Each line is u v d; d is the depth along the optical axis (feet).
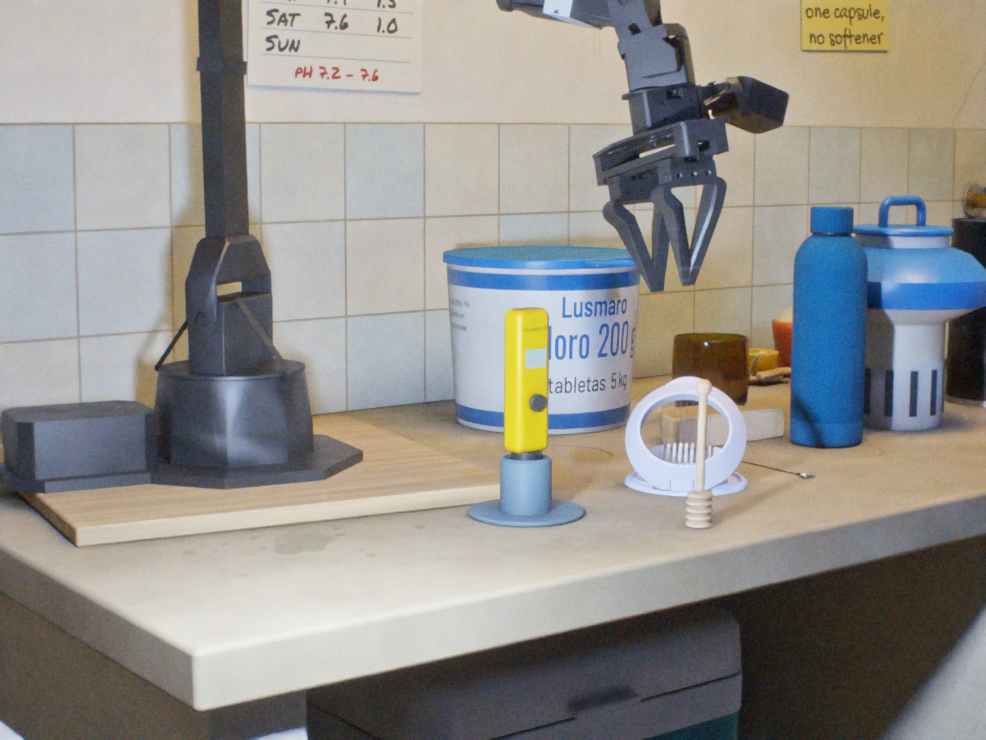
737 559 4.038
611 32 6.451
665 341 6.755
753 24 6.898
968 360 6.021
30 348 5.168
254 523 4.155
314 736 4.668
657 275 4.266
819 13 7.112
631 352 5.598
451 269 5.555
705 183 4.054
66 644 3.871
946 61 7.663
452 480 4.512
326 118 5.743
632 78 4.152
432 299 6.054
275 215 5.634
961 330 6.038
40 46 5.105
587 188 6.426
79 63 5.188
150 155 5.337
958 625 5.126
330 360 5.827
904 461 5.019
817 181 7.184
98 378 5.316
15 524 4.186
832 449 5.210
